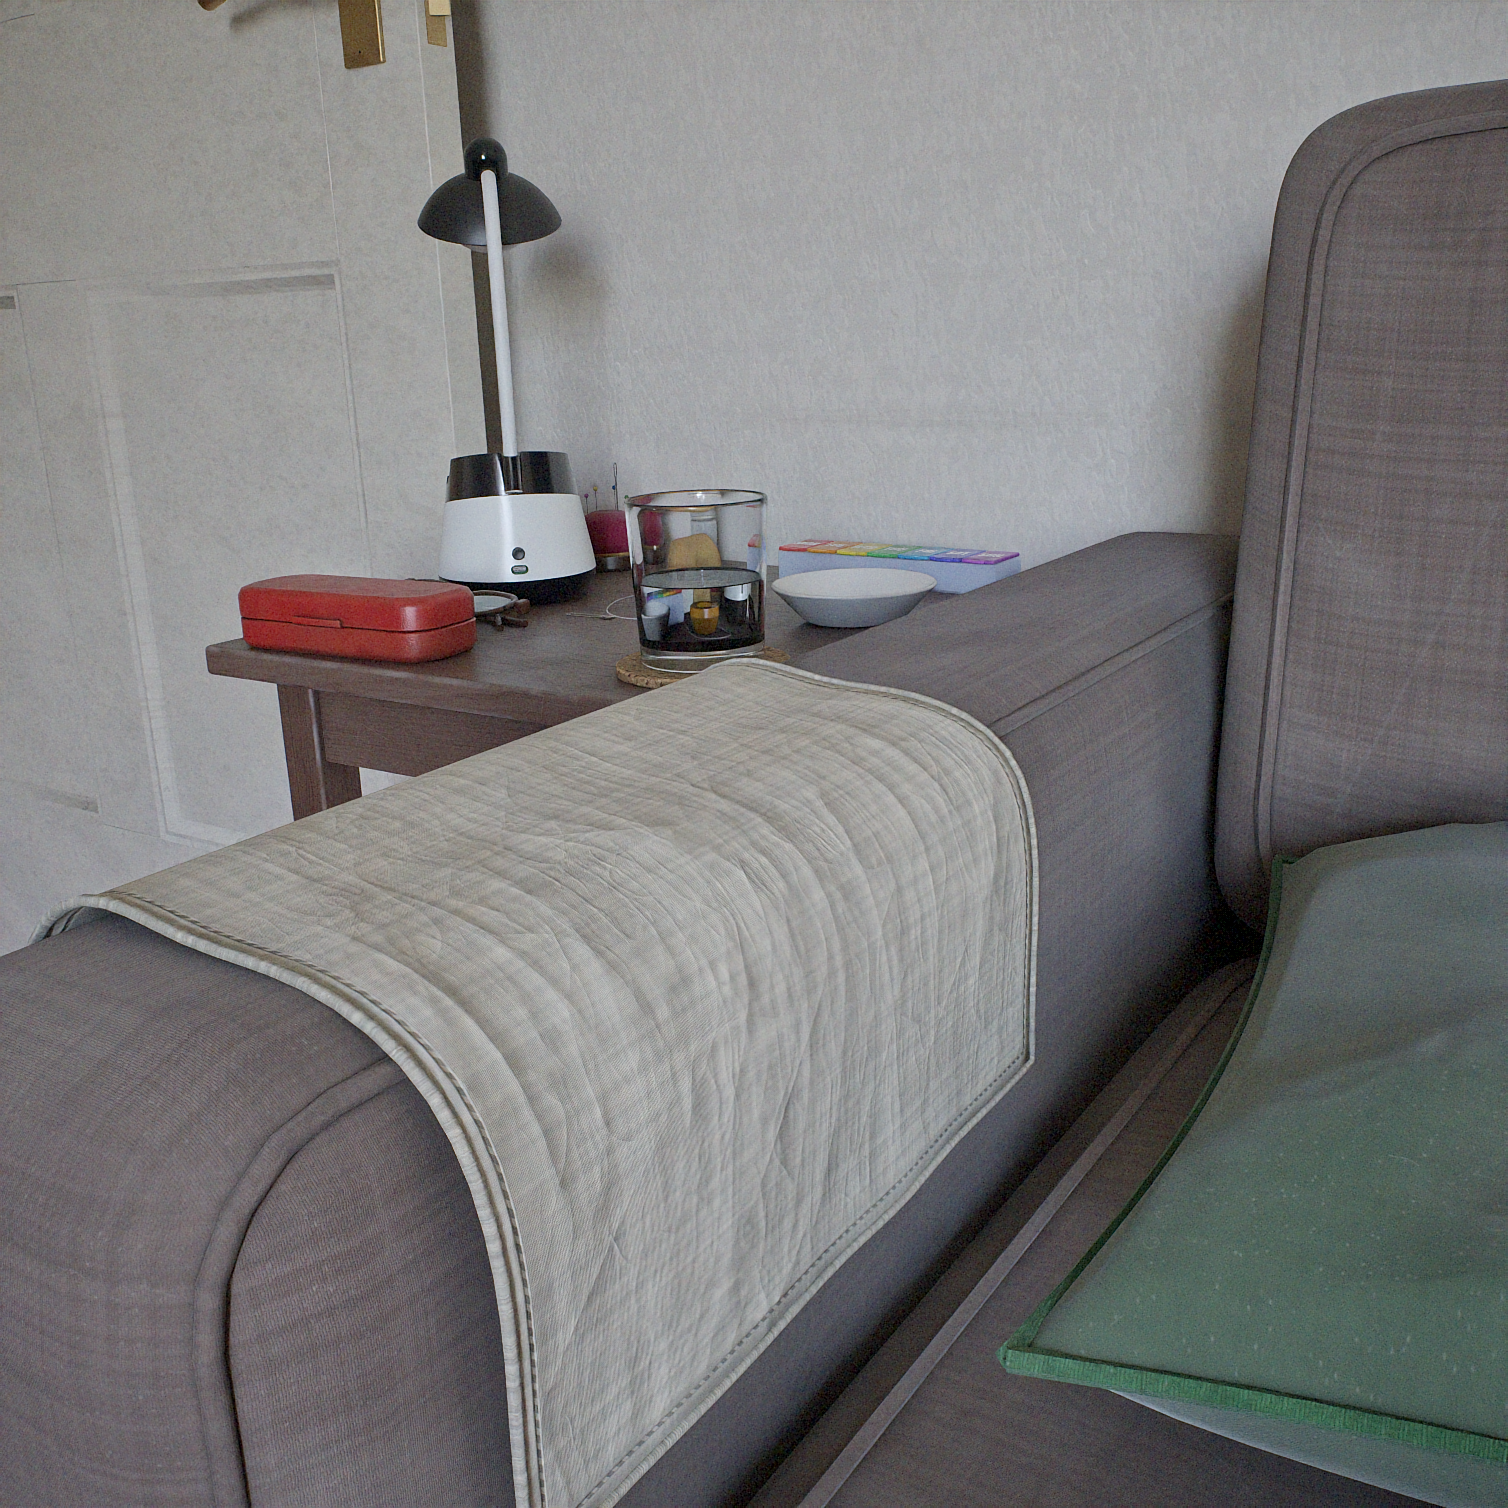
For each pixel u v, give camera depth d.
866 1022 0.467
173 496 1.450
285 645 0.948
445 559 1.078
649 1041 0.380
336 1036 0.333
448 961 0.362
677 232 1.231
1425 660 0.658
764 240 1.189
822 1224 0.461
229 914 0.380
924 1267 0.552
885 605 0.943
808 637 0.941
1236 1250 0.364
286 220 1.256
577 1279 0.355
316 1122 0.314
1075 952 0.651
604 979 0.379
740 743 0.522
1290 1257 0.359
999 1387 0.447
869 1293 0.513
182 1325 0.300
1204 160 0.993
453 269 1.189
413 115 1.152
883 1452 0.429
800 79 1.137
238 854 0.414
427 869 0.410
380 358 1.236
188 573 1.467
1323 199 0.665
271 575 1.399
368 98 1.173
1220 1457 0.411
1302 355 0.674
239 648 0.971
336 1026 0.336
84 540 1.528
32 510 1.586
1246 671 0.712
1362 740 0.677
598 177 1.260
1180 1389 0.351
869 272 1.146
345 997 0.342
